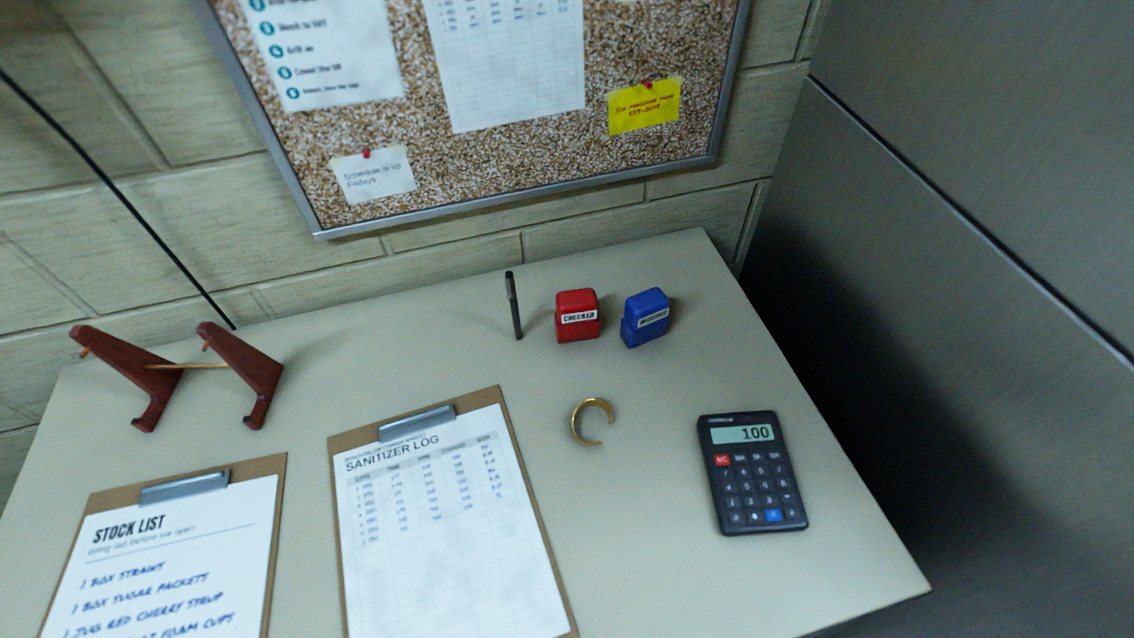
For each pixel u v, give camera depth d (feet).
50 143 1.861
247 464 2.207
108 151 1.929
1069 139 1.434
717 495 2.058
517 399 2.388
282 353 2.564
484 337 2.602
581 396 2.392
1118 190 1.358
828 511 2.057
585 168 2.529
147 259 2.297
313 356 2.550
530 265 2.892
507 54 2.018
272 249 2.437
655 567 1.946
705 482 2.138
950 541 2.160
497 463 2.186
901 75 1.888
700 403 2.358
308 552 1.998
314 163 2.133
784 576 1.918
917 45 1.801
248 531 2.032
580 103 2.260
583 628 1.829
